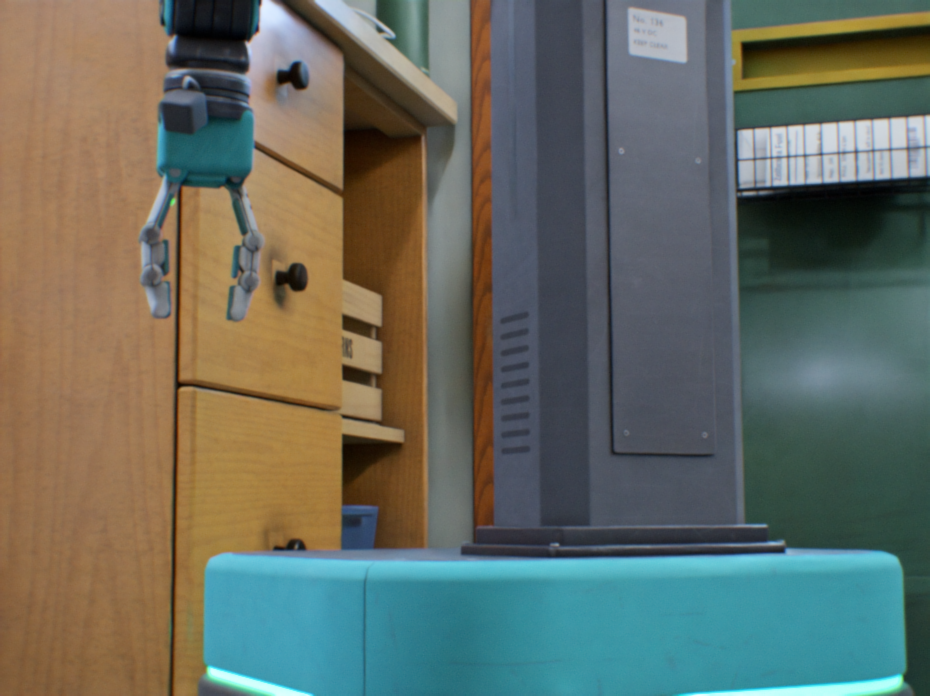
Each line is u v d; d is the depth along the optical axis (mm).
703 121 1032
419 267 2207
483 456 2176
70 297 1491
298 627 956
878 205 2087
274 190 1644
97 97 1507
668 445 991
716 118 1040
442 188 2256
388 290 2216
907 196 2078
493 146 1054
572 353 976
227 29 1114
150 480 1445
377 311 2184
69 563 1459
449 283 2237
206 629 1132
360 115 2112
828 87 2116
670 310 1003
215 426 1484
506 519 1011
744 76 2196
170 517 1435
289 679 967
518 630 880
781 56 2187
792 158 2065
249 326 1569
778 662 955
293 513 1660
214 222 1499
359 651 899
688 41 1033
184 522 1432
